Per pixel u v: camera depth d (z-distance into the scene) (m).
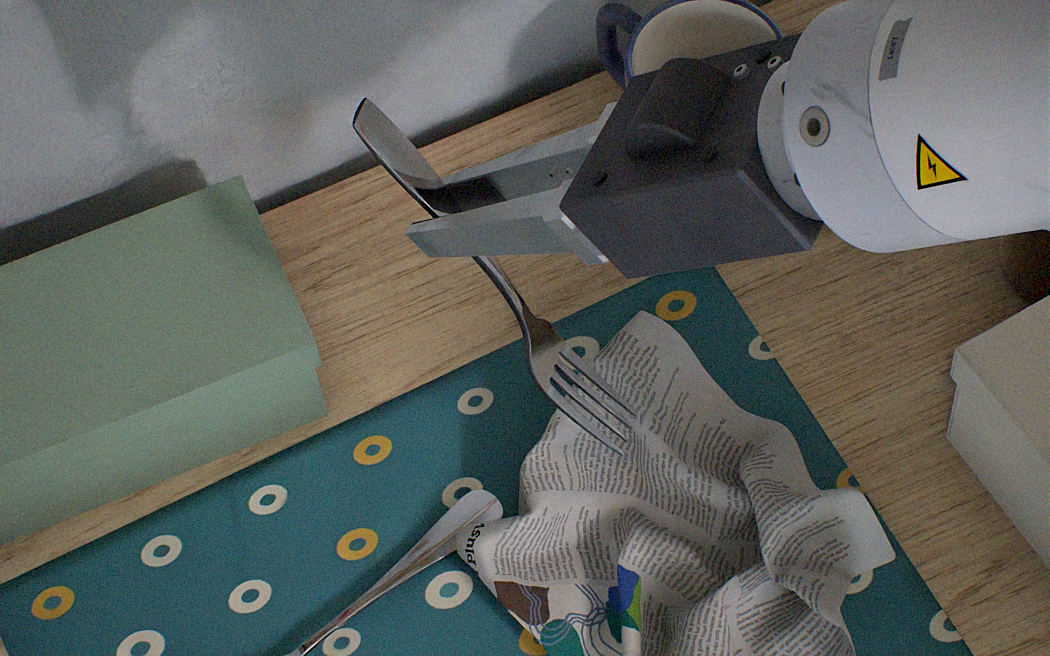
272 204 1.266
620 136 0.793
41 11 1.068
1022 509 1.101
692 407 1.140
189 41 1.129
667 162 0.758
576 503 1.122
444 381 1.179
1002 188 0.657
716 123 0.754
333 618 1.107
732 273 1.201
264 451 1.165
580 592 1.104
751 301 1.192
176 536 1.144
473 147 1.251
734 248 0.761
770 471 1.111
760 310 1.189
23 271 1.138
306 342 1.108
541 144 0.857
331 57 1.187
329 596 1.122
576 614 1.098
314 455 1.161
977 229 0.684
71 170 1.168
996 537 1.117
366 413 1.172
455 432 1.163
